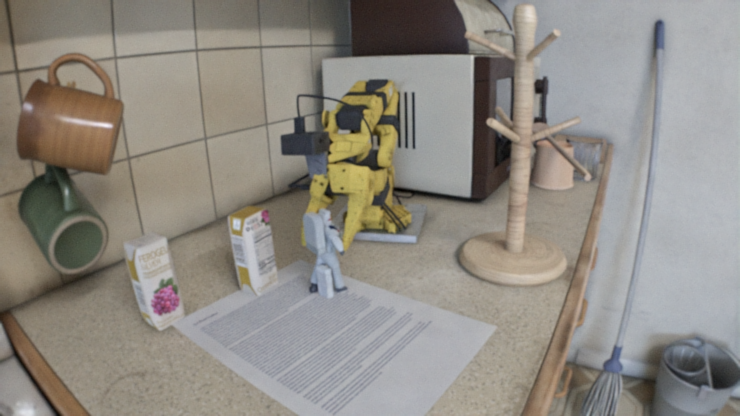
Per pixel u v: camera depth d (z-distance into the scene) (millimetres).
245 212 502
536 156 899
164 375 371
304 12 880
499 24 978
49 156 331
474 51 822
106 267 588
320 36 937
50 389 329
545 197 834
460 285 528
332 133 533
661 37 1117
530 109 505
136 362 385
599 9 1223
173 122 659
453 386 359
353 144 521
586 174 706
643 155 1281
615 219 1390
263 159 849
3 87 419
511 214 551
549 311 459
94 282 542
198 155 713
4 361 379
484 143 760
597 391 1246
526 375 364
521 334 424
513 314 460
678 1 1078
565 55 1330
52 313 458
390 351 411
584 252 592
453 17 764
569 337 412
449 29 775
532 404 327
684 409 1107
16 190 455
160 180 654
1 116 423
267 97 832
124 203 603
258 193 850
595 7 1228
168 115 649
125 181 600
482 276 532
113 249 594
